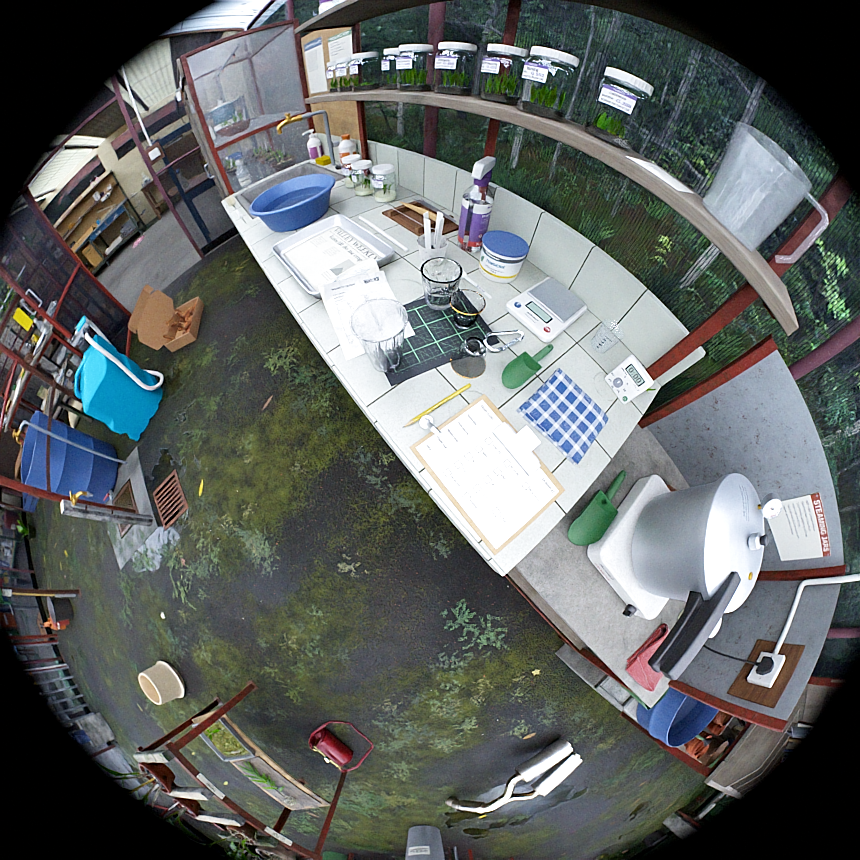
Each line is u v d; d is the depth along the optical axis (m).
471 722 0.872
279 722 0.773
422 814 0.538
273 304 1.607
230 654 0.892
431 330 0.540
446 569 1.154
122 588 0.867
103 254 1.891
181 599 0.951
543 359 0.537
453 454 0.459
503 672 0.983
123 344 1.364
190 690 0.725
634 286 0.453
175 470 1.194
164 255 1.938
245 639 0.941
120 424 1.035
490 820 0.497
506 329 0.557
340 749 0.703
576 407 0.494
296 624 1.011
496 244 0.532
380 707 0.887
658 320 0.452
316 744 0.671
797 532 0.271
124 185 1.416
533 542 0.420
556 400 0.499
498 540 0.416
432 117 0.508
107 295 1.156
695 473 0.575
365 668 0.964
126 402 1.035
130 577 0.914
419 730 0.844
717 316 0.310
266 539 1.138
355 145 0.716
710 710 0.384
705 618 0.224
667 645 0.245
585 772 0.653
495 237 0.542
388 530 1.200
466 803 0.541
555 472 0.461
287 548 1.134
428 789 0.656
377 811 0.526
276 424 1.333
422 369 0.509
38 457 0.415
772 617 0.260
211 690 0.768
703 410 0.474
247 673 0.867
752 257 0.144
